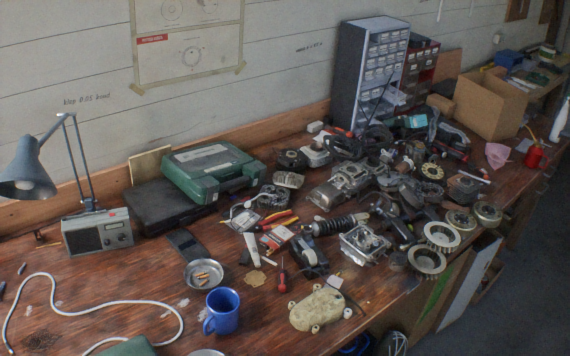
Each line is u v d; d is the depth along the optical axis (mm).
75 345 939
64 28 1105
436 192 1438
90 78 1219
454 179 1426
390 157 1640
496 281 2188
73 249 1175
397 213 1355
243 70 1544
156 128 1440
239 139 1666
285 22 1553
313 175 1576
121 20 1192
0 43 1019
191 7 1302
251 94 1621
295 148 1615
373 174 1500
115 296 1078
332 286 1115
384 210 1375
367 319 1025
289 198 1456
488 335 1876
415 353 1831
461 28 2353
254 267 1183
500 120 1754
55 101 1186
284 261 1204
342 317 1033
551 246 2398
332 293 1071
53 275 1126
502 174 1590
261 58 1567
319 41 1702
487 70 2540
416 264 1148
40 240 1242
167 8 1257
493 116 1766
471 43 2516
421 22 2071
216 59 1451
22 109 1137
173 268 1172
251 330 1001
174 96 1423
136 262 1187
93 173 1367
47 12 1057
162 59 1330
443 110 1976
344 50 1720
